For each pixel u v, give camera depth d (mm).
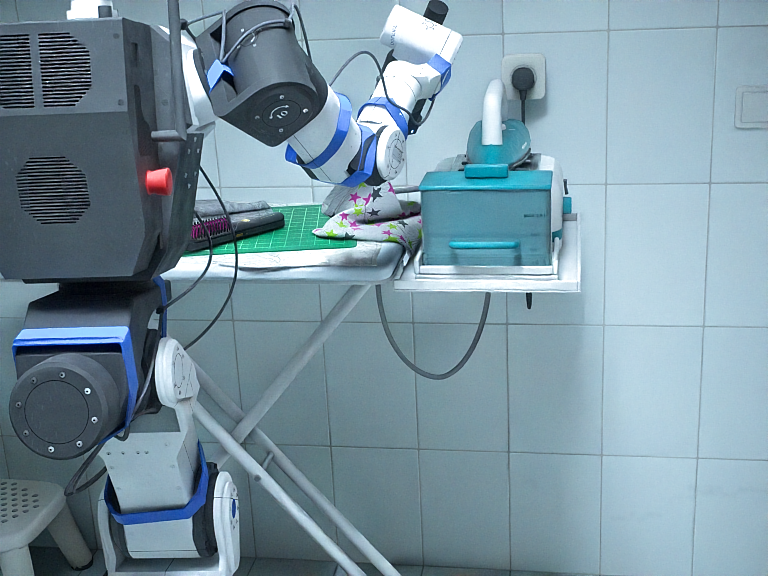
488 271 1763
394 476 2501
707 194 2183
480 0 2135
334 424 2484
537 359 2354
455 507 2501
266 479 2109
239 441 2126
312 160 1500
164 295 1457
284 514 2582
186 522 1620
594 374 2343
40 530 2425
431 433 2451
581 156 2200
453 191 1746
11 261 1279
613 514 2441
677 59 2110
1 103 1325
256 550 2627
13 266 1282
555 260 1740
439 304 2350
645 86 2136
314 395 2469
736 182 2166
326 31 2203
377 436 2476
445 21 2159
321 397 2467
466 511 2500
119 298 1325
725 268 2224
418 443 2464
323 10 2191
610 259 2257
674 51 2106
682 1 2075
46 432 1238
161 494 1594
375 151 1540
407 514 2527
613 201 2218
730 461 2356
